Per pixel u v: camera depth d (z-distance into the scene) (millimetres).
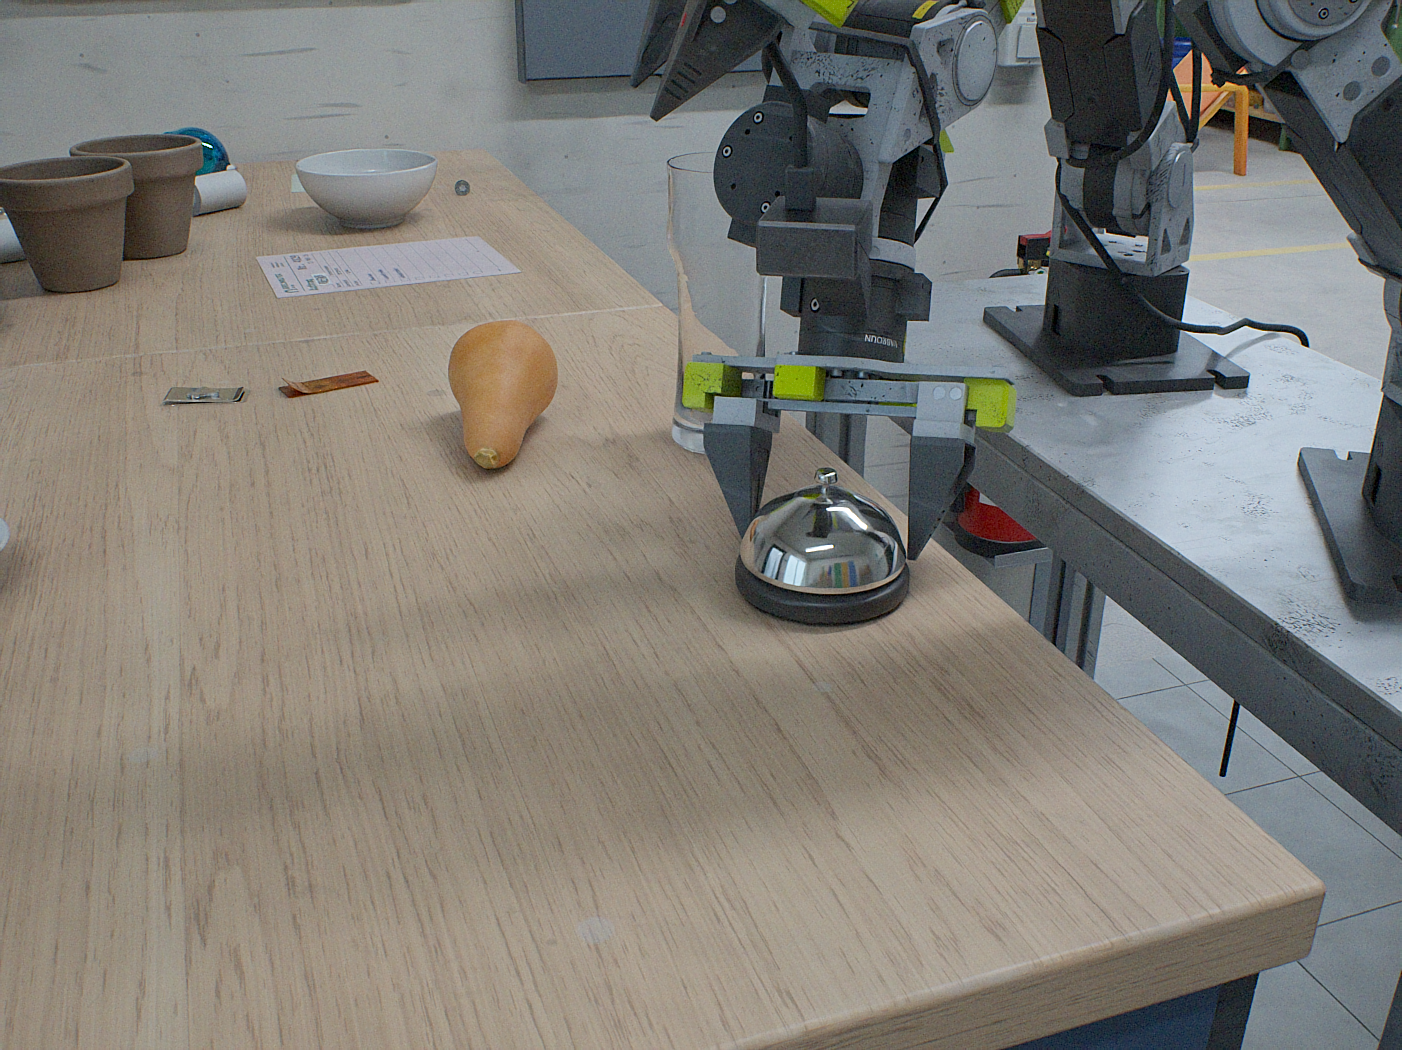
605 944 451
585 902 469
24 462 817
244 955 444
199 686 592
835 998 429
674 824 509
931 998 432
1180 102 920
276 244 1305
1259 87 630
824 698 588
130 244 1241
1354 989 1798
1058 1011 455
